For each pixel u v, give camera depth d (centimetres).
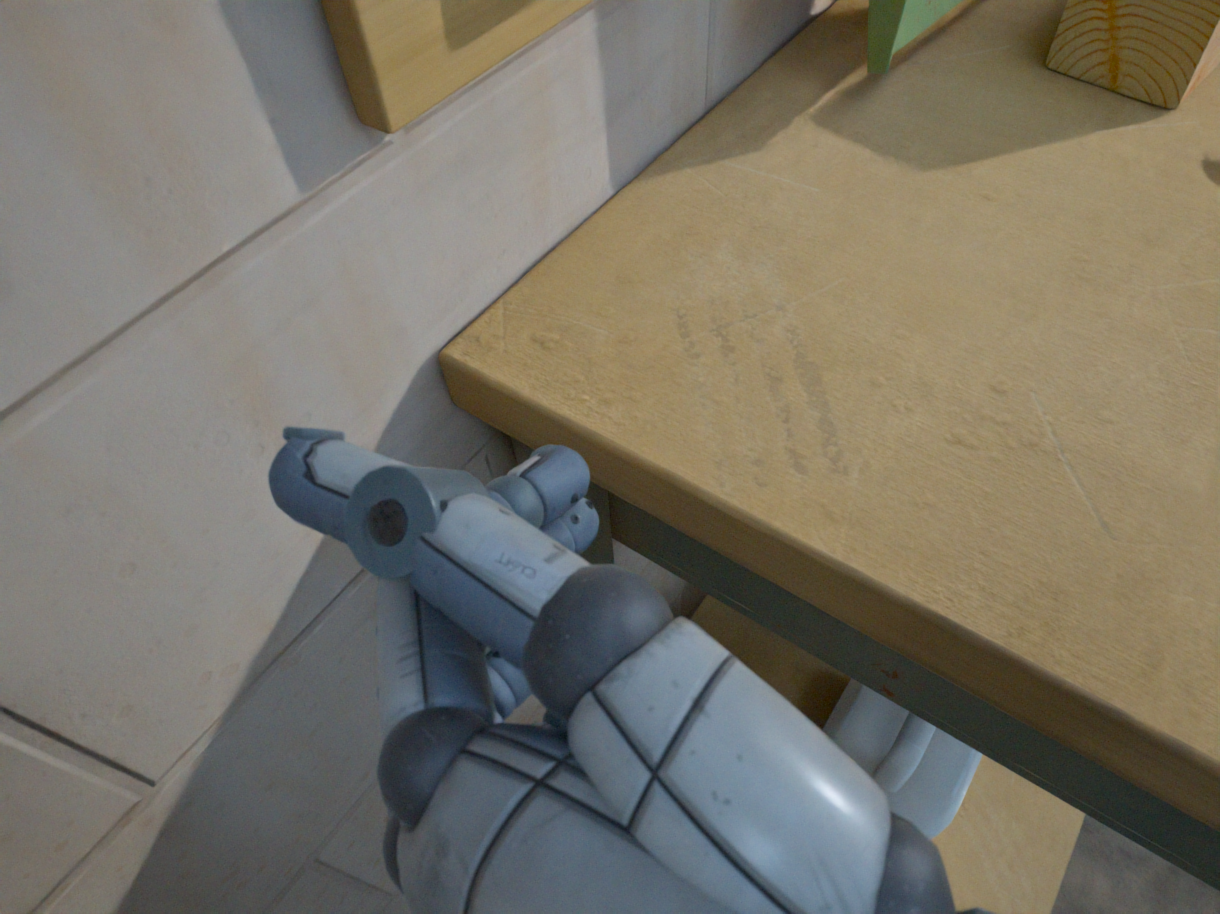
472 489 12.1
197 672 34.6
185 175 24.0
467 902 9.2
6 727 27.4
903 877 8.5
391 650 11.7
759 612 49.6
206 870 42.2
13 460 23.4
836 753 9.4
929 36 53.8
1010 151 45.0
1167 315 36.4
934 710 44.9
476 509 11.1
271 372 30.5
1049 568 28.9
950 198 42.6
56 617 27.2
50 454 24.4
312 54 25.6
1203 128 45.5
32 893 32.0
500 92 33.9
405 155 31.1
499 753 9.8
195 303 26.3
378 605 12.8
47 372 23.1
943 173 44.0
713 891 8.3
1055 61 49.7
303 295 30.0
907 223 41.5
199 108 23.3
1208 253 38.9
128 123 21.8
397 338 35.7
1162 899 97.5
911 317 37.2
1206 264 38.4
